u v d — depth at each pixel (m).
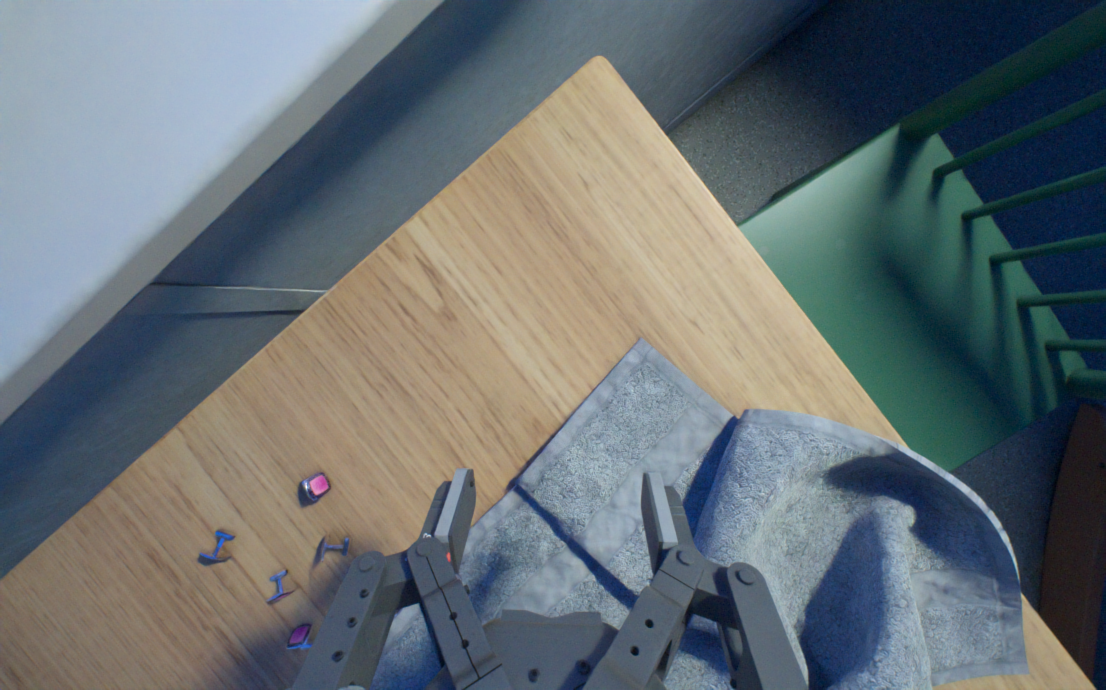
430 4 0.205
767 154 0.949
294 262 0.379
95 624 0.339
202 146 0.200
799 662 0.243
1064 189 0.416
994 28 0.888
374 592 0.138
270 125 0.203
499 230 0.281
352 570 0.145
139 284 0.233
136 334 0.317
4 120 0.208
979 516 0.242
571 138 0.272
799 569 0.280
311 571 0.317
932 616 0.276
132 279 0.226
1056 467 0.957
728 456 0.259
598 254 0.277
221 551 0.321
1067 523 0.927
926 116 0.476
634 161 0.270
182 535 0.324
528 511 0.293
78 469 0.437
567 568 0.295
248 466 0.314
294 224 0.333
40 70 0.204
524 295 0.284
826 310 0.538
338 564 0.315
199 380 0.450
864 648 0.252
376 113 0.290
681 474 0.282
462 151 0.412
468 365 0.292
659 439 0.281
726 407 0.279
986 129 0.907
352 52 0.199
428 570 0.145
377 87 0.270
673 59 0.589
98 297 0.221
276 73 0.194
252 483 0.315
